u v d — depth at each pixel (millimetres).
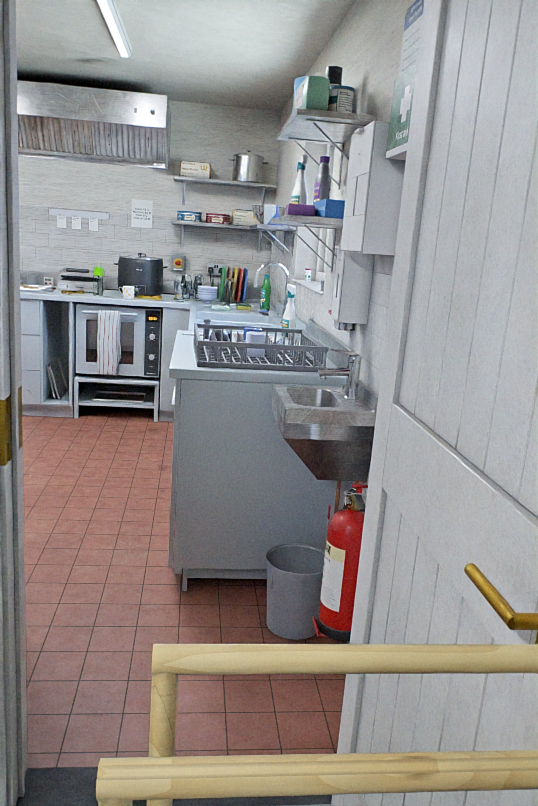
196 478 2533
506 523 833
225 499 2567
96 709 1957
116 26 3119
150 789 383
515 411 848
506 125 911
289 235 4361
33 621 2366
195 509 2563
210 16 3045
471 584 926
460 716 970
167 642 2304
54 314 5062
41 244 5191
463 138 1059
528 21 862
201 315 4287
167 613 2479
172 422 4989
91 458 4078
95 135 4875
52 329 5015
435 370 1133
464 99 1062
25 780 1689
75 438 4438
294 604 2332
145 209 5207
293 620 2352
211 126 5113
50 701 1976
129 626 2380
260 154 5202
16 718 1581
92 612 2449
